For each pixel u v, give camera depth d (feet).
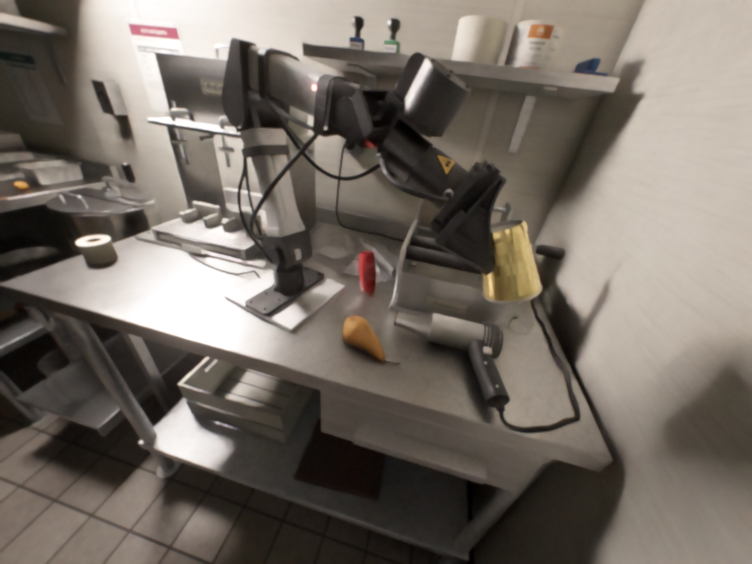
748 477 0.903
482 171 0.968
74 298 1.836
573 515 1.634
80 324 2.195
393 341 1.852
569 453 1.382
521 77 1.957
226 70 1.377
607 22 2.209
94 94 3.555
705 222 1.241
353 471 3.104
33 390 3.287
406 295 2.074
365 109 0.986
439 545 2.670
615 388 1.537
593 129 2.446
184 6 2.830
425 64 0.890
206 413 3.313
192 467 3.573
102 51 3.254
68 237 2.943
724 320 1.076
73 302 1.803
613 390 1.548
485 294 1.244
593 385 1.715
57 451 3.545
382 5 2.471
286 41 2.778
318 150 3.253
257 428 3.200
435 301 2.039
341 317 1.997
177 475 3.481
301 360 1.625
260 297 1.969
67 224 2.831
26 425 3.744
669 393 1.227
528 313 2.331
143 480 3.397
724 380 1.031
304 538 3.123
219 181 3.284
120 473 3.429
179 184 3.954
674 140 1.520
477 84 2.409
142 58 3.181
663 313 1.346
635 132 1.866
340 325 1.923
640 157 1.761
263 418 3.042
